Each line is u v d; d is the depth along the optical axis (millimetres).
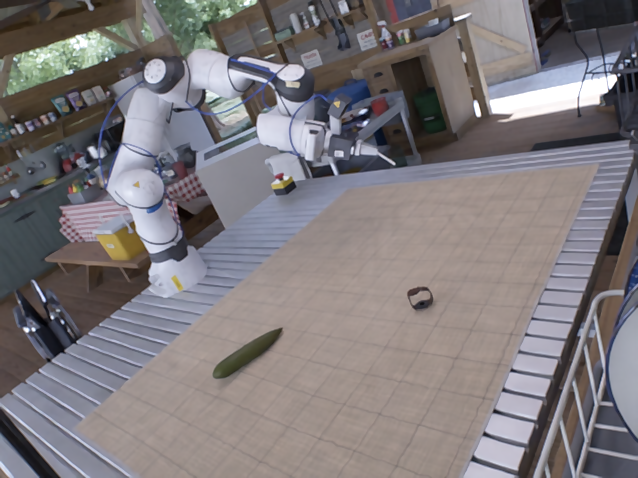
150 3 10295
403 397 757
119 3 6850
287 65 1191
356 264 1201
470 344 804
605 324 662
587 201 1063
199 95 1437
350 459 691
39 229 5541
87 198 4380
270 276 1327
